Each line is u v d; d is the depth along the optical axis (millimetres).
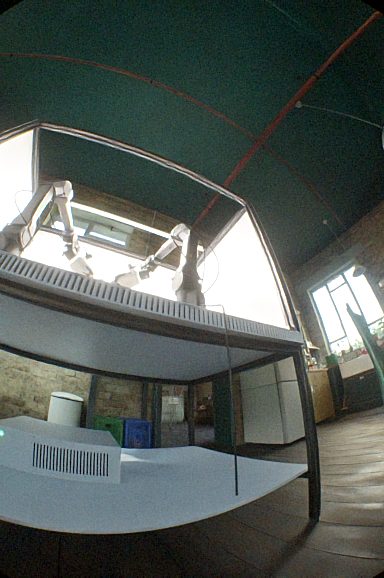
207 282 1513
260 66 1234
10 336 615
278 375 1734
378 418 1175
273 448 1374
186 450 874
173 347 605
